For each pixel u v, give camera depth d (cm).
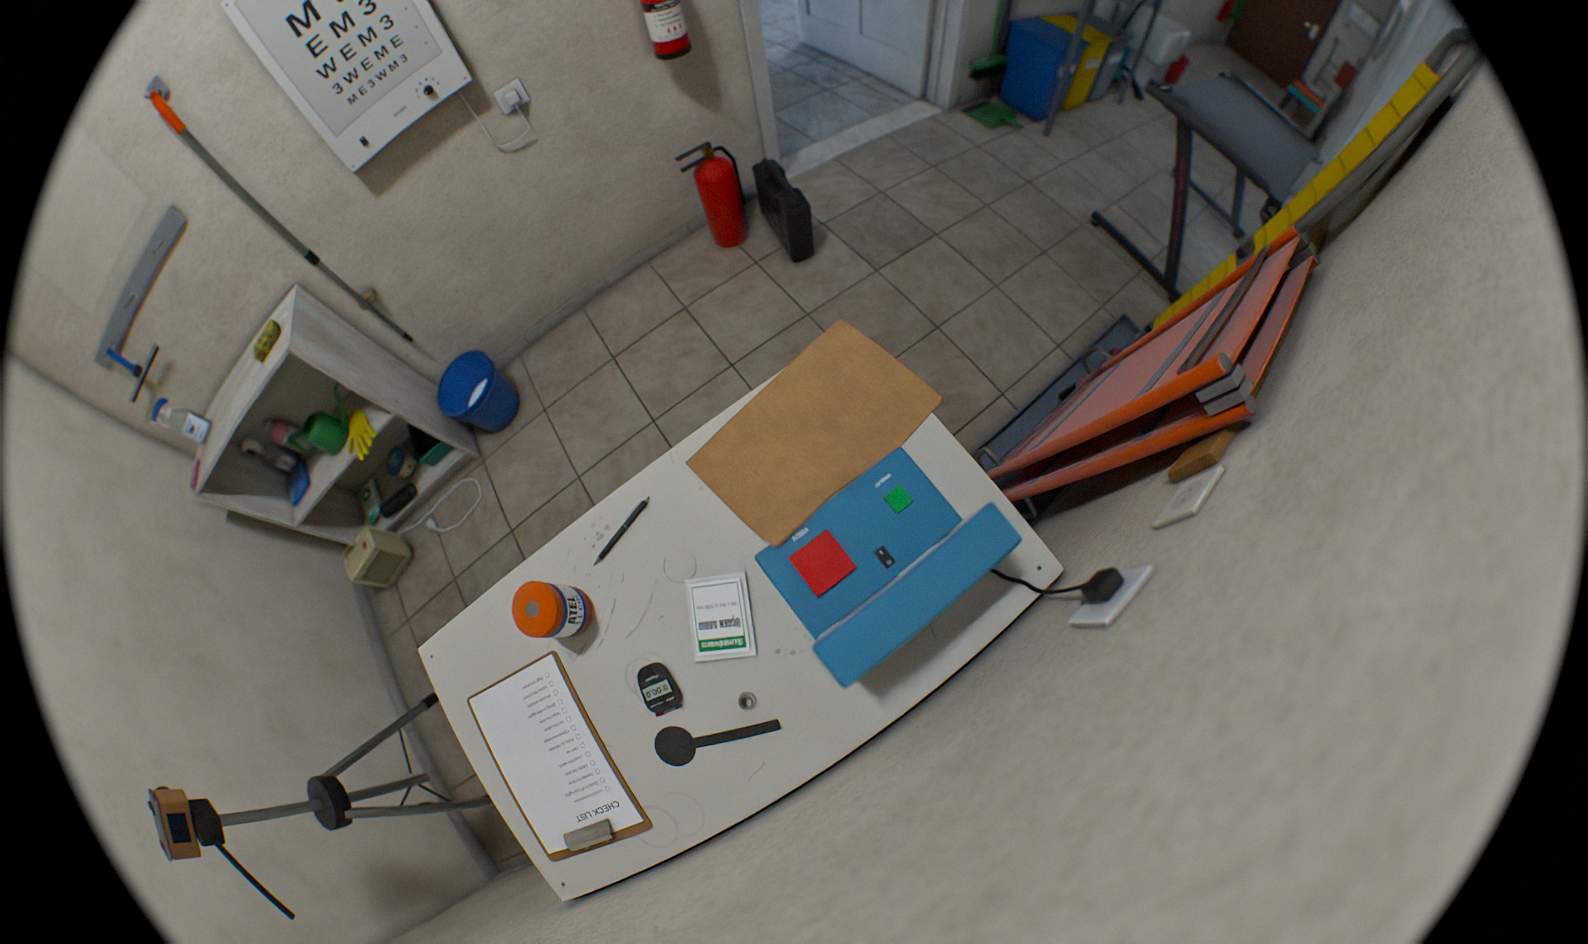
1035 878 16.3
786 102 216.0
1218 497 37.9
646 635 65.5
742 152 165.6
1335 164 47.4
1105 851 14.6
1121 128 200.3
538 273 152.1
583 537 71.1
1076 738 26.3
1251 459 36.3
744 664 63.2
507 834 113.8
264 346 72.8
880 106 209.5
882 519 63.9
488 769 58.9
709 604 64.8
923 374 156.3
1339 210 52.8
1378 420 17.2
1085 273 165.8
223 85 29.1
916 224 178.5
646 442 156.5
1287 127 102.6
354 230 89.4
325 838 59.0
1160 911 8.8
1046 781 24.3
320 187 72.1
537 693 62.8
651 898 42.1
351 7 40.9
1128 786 17.7
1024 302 162.9
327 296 95.5
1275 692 13.6
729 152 162.0
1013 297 163.9
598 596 67.8
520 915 52.3
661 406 160.4
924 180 187.3
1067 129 199.1
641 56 108.7
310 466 114.8
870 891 24.4
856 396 74.4
